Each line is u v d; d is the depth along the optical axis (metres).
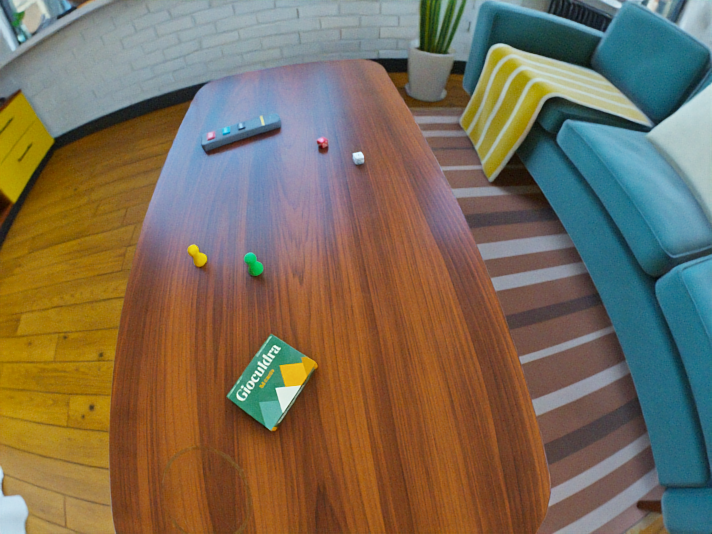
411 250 0.423
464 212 1.010
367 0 1.201
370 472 0.281
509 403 0.313
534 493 0.255
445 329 0.364
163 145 1.276
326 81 0.695
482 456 0.284
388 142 0.551
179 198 0.484
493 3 0.814
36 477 0.504
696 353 0.355
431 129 1.268
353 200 0.471
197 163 0.533
